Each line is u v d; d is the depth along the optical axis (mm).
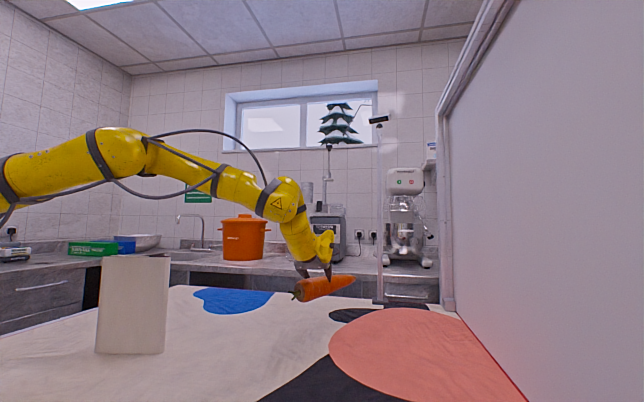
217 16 1906
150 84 2657
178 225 2437
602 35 299
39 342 645
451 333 734
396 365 564
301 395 462
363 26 1982
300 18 1913
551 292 393
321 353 611
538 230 425
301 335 706
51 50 2048
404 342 674
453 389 485
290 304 970
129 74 2676
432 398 459
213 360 574
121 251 1966
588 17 319
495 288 592
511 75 512
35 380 494
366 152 2151
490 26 572
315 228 1697
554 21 382
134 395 456
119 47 2266
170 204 2476
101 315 603
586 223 324
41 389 468
